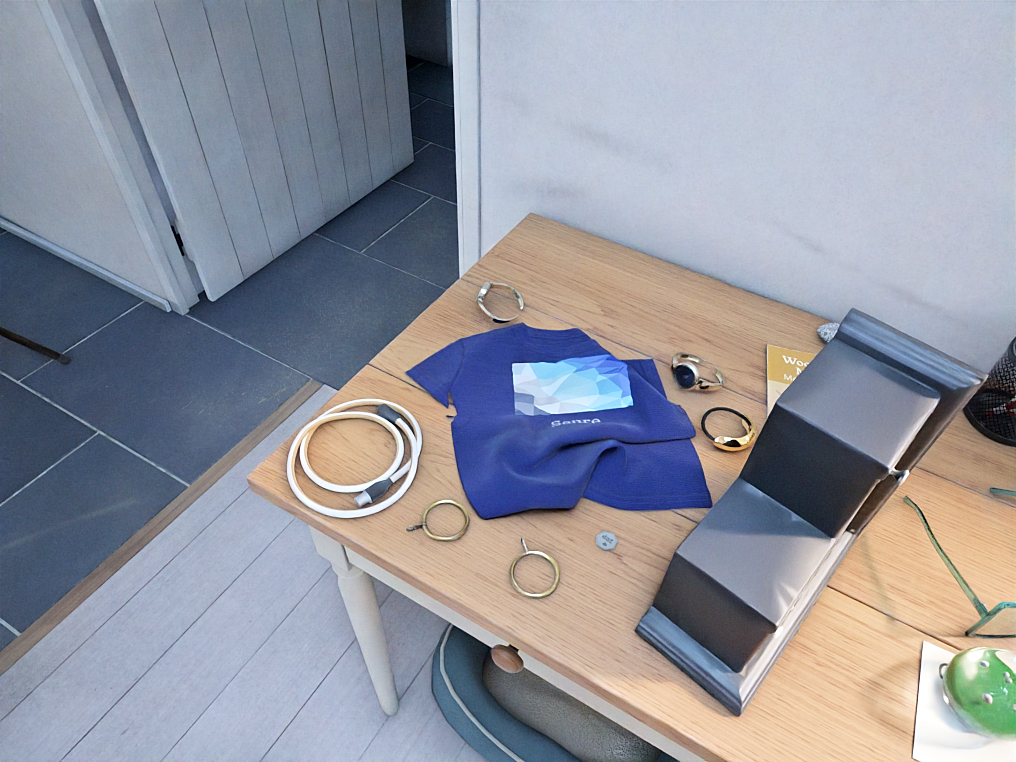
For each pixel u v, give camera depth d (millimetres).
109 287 1997
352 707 1254
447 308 884
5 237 2128
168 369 1793
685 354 831
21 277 2007
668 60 816
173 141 1654
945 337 859
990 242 765
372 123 2252
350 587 872
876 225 815
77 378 1757
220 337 1881
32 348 1690
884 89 724
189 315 1936
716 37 774
